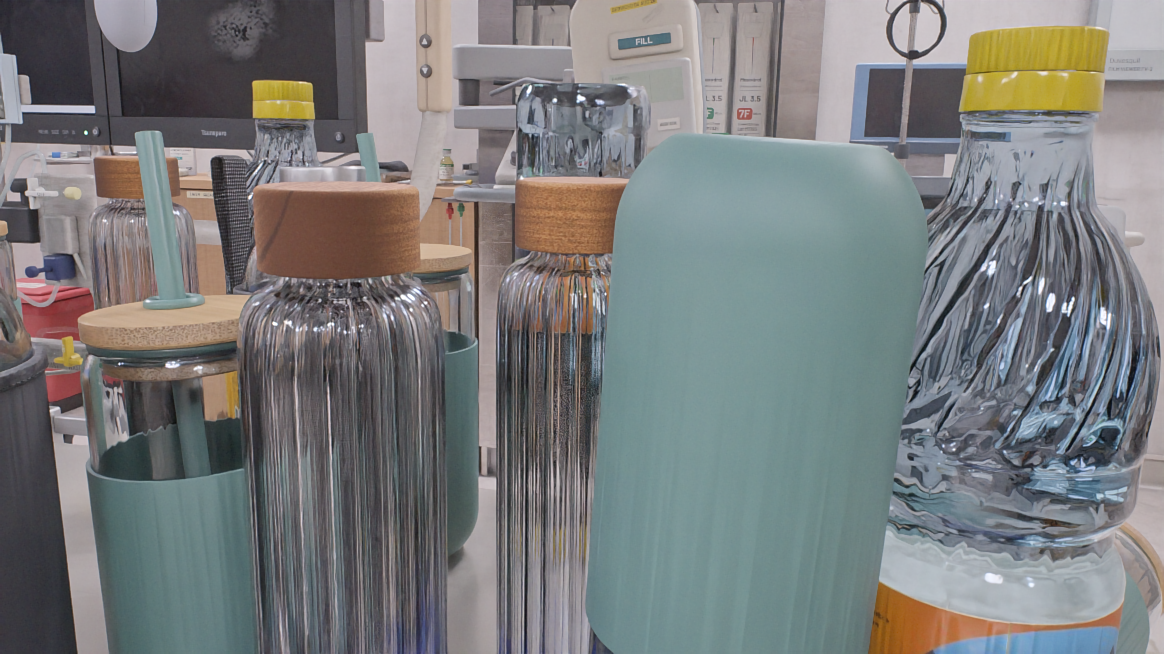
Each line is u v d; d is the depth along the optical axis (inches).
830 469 8.25
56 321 129.39
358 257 10.27
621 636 9.15
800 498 8.24
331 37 46.49
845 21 109.44
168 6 49.88
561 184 12.61
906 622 9.97
